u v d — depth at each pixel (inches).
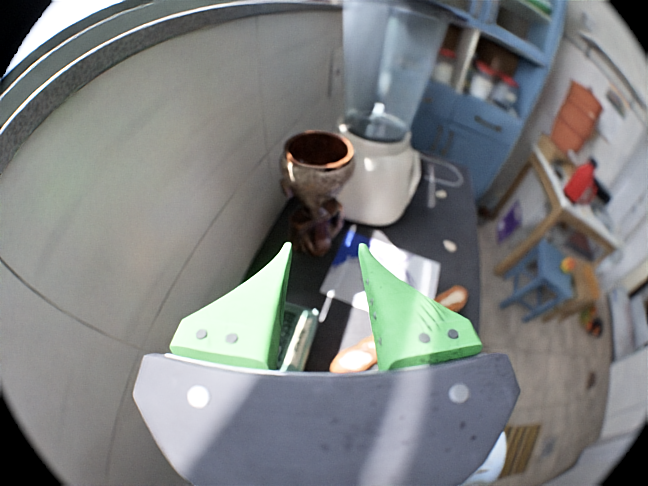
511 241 60.80
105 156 3.74
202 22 4.03
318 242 14.33
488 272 54.80
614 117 20.69
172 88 5.01
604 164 32.65
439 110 37.84
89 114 2.73
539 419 29.69
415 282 14.95
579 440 18.94
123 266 5.30
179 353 2.49
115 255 4.91
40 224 2.13
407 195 16.43
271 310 3.22
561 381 34.57
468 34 26.92
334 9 11.28
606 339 38.39
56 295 2.72
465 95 33.84
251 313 3.05
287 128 14.20
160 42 3.29
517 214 53.68
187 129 6.46
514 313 47.93
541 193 53.77
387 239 16.79
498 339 44.15
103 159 3.71
